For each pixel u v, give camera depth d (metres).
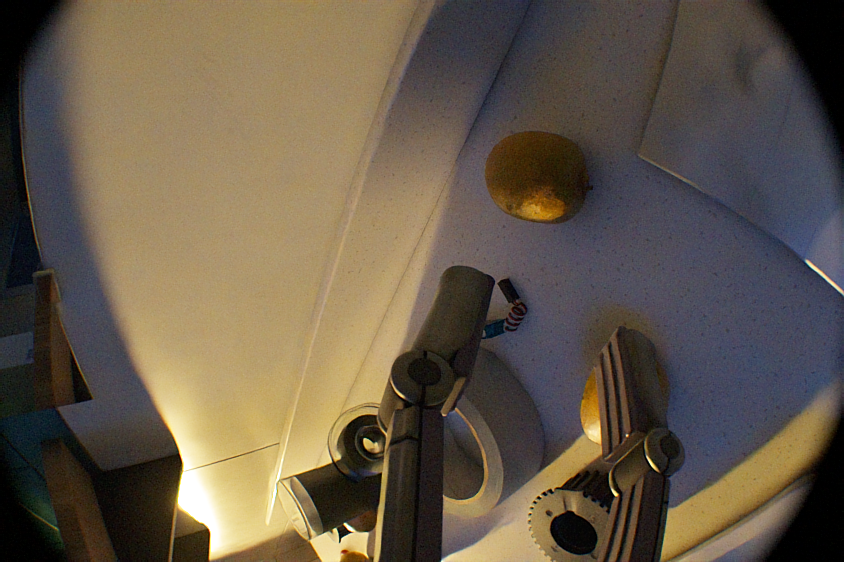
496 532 0.293
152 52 0.122
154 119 0.145
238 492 0.521
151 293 0.209
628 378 0.086
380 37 0.182
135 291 0.200
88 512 0.217
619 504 0.069
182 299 0.228
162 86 0.136
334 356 0.364
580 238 0.210
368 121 0.219
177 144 0.161
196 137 0.165
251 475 0.497
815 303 0.109
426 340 0.082
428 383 0.071
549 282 0.231
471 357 0.080
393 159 0.237
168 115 0.148
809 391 0.111
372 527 0.433
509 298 0.246
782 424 0.122
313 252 0.271
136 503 0.286
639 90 0.165
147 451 0.314
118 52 0.111
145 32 0.113
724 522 0.144
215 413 0.338
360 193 0.242
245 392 0.342
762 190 0.119
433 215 0.297
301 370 0.358
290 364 0.352
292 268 0.270
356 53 0.182
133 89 0.128
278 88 0.173
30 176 0.115
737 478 0.141
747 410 0.140
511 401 0.243
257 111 0.176
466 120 0.246
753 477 0.133
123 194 0.158
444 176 0.274
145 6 0.105
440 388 0.071
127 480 0.298
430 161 0.256
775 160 0.111
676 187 0.162
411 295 0.331
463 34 0.194
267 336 0.305
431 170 0.263
